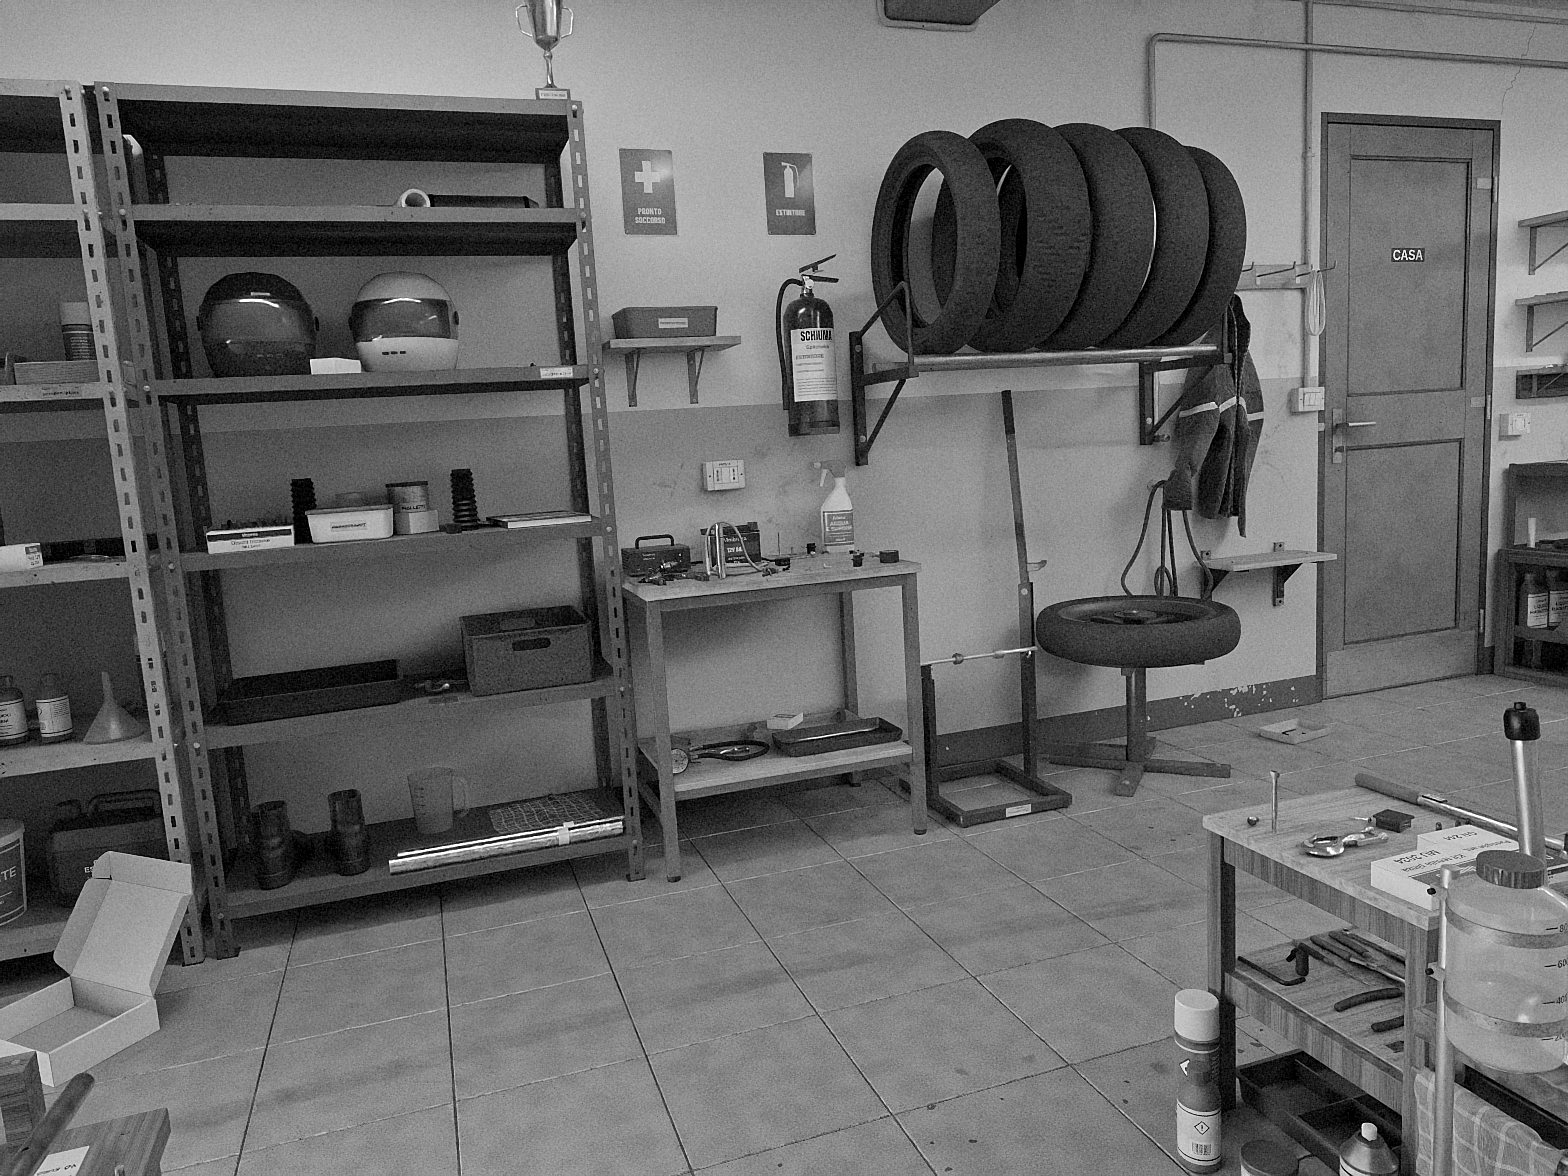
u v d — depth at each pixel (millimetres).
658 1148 1686
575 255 2944
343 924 2579
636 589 2687
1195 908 2390
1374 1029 1465
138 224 2392
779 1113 1755
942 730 3481
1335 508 3909
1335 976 1618
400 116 2506
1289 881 1506
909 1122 1712
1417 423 3990
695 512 3134
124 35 2553
